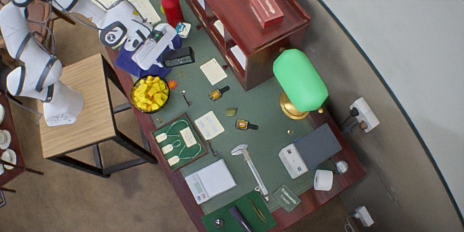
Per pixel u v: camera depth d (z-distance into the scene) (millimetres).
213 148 1312
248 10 1102
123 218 1950
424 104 799
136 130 2133
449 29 577
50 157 1305
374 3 794
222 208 1232
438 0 565
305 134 1318
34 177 2040
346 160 1277
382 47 868
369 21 862
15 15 886
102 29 1020
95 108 1348
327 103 1454
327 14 1058
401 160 1055
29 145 2117
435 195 914
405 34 740
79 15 2459
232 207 1201
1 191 1997
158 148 1302
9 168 1782
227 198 1248
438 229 959
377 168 1274
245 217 1219
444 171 820
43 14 1937
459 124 680
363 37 935
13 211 1955
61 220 1943
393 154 1095
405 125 940
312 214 1929
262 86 1388
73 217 1951
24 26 928
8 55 1858
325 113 1343
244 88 1366
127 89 1404
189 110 1364
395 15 739
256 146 1309
